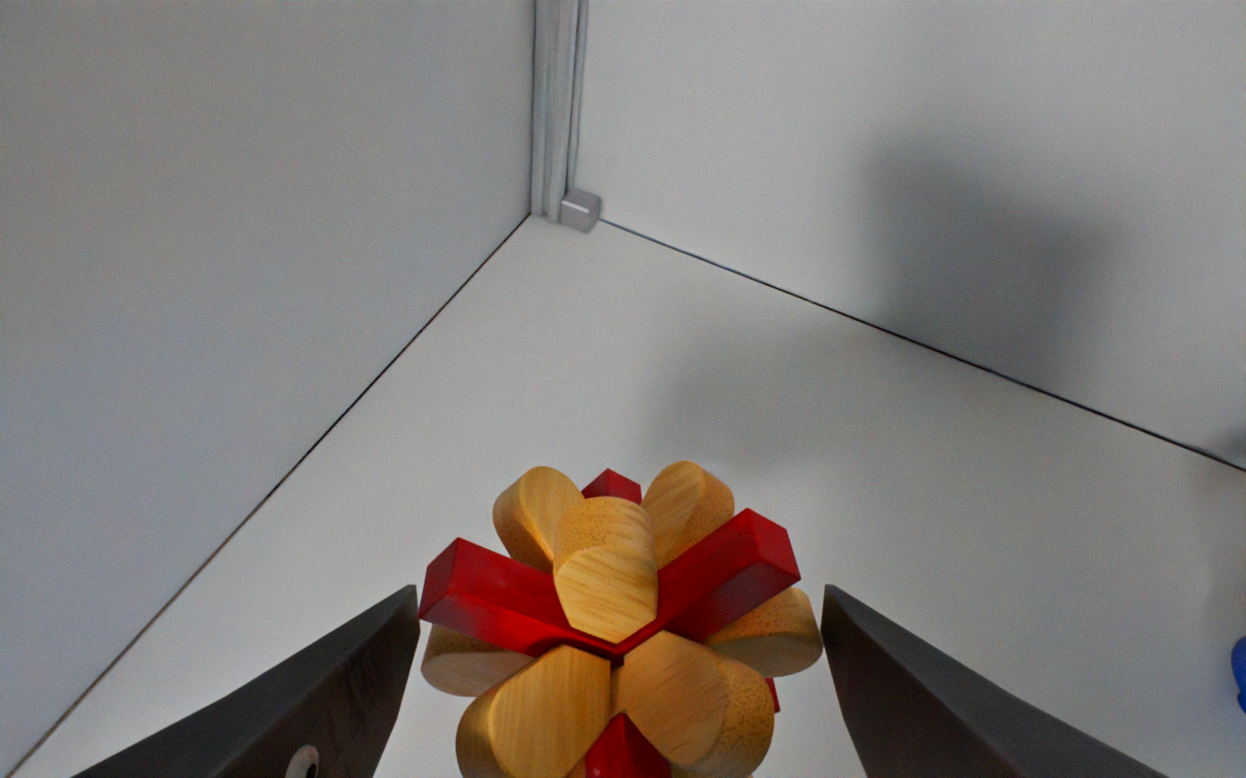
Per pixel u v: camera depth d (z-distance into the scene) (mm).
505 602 106
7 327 159
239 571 262
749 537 104
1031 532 322
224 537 267
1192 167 280
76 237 166
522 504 121
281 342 252
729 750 91
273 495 284
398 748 232
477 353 346
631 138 378
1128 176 291
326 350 281
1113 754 73
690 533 121
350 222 262
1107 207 303
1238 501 351
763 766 244
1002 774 72
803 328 390
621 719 107
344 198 253
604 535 98
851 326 396
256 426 258
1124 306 331
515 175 381
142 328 194
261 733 76
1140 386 357
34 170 151
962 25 278
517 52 329
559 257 400
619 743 105
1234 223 288
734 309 392
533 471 127
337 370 294
